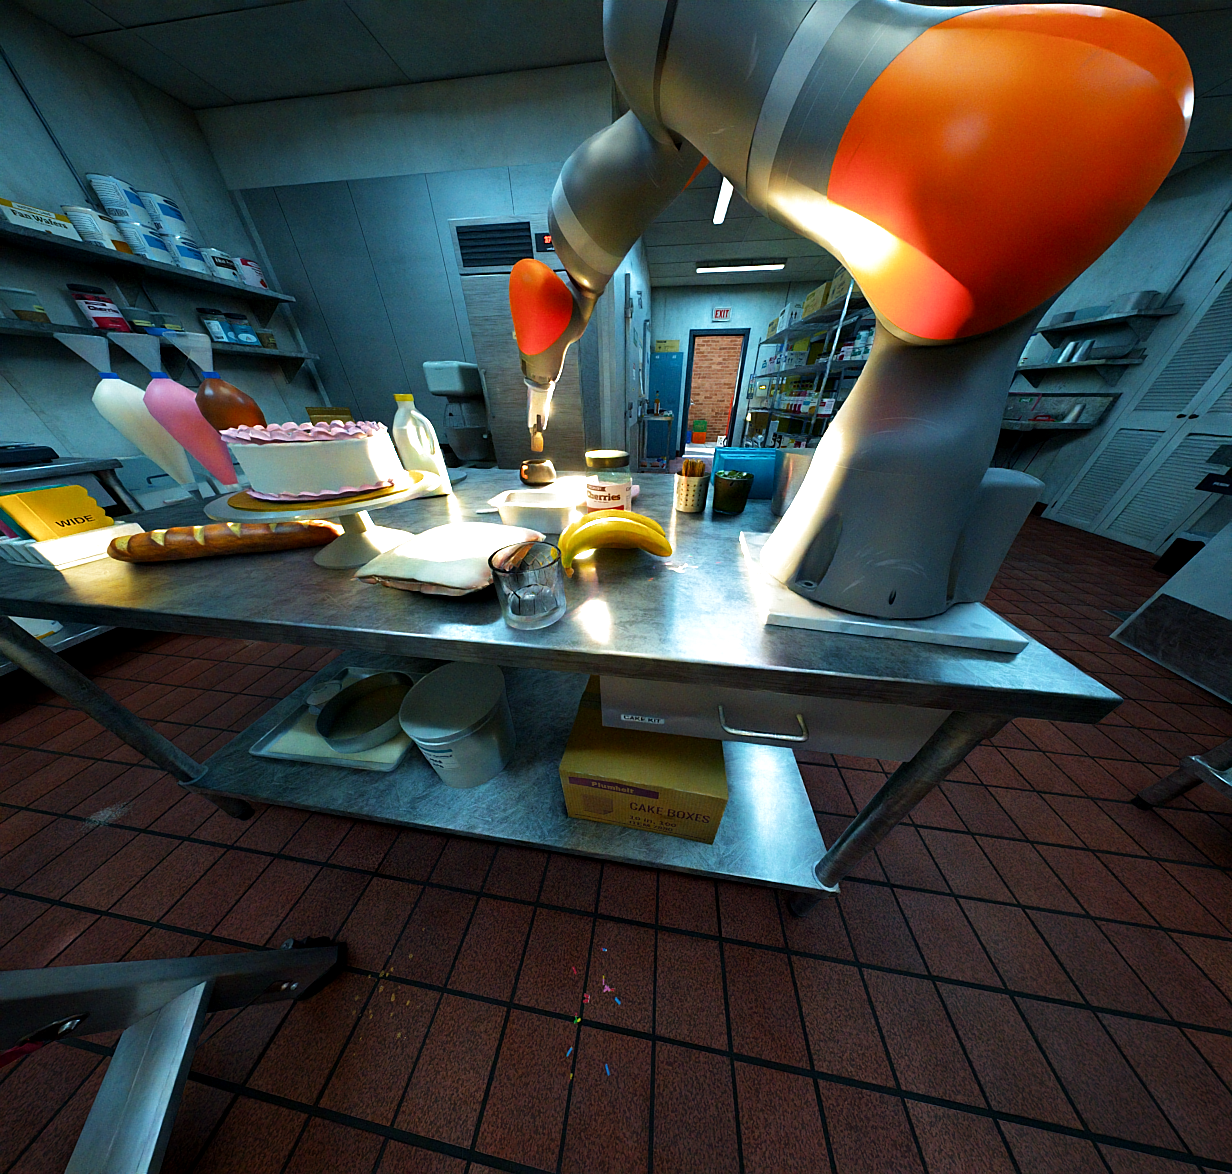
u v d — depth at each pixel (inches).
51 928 30.60
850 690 12.98
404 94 73.99
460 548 18.21
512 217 64.06
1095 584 85.96
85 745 46.59
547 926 30.70
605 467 22.51
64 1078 23.88
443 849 35.99
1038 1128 22.29
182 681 57.00
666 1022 25.99
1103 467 115.82
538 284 23.27
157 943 29.76
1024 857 35.26
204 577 19.33
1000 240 8.56
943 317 10.74
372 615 15.99
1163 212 105.41
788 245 152.55
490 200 81.16
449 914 31.41
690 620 15.62
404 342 100.22
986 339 12.27
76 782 42.14
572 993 27.26
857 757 44.98
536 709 41.03
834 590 15.11
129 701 53.29
